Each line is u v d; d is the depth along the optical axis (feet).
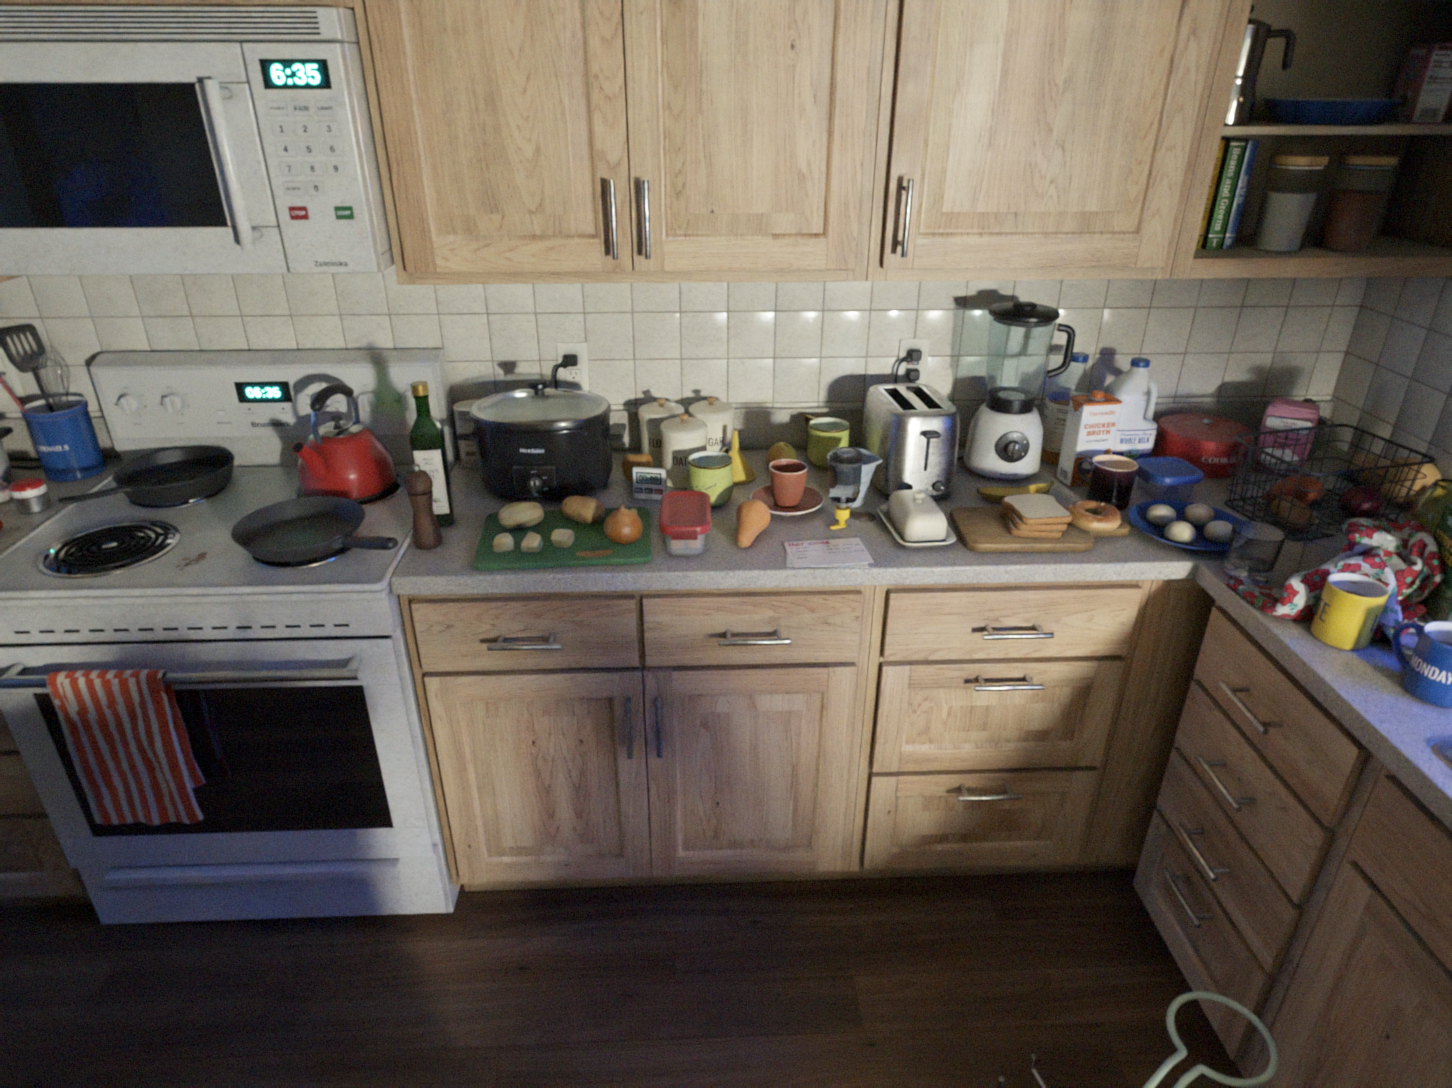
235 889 6.490
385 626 5.545
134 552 5.670
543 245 5.585
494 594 5.652
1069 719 6.227
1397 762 4.080
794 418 7.214
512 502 6.403
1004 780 6.434
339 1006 6.255
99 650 5.500
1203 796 5.713
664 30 5.112
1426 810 4.026
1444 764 3.981
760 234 5.628
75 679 5.348
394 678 5.681
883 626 5.880
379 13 4.995
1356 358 7.111
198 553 5.728
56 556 5.626
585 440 6.234
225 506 6.349
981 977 6.459
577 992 6.351
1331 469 6.945
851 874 7.226
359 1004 6.269
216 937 6.754
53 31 4.788
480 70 5.144
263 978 6.448
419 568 5.549
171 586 5.360
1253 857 5.218
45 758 5.849
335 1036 6.060
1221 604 5.399
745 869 6.724
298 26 4.824
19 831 6.272
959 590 5.733
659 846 6.583
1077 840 6.729
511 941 6.724
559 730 6.075
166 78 4.885
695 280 5.783
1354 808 4.507
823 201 5.561
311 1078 5.807
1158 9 5.147
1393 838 4.175
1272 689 5.020
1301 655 4.725
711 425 6.798
